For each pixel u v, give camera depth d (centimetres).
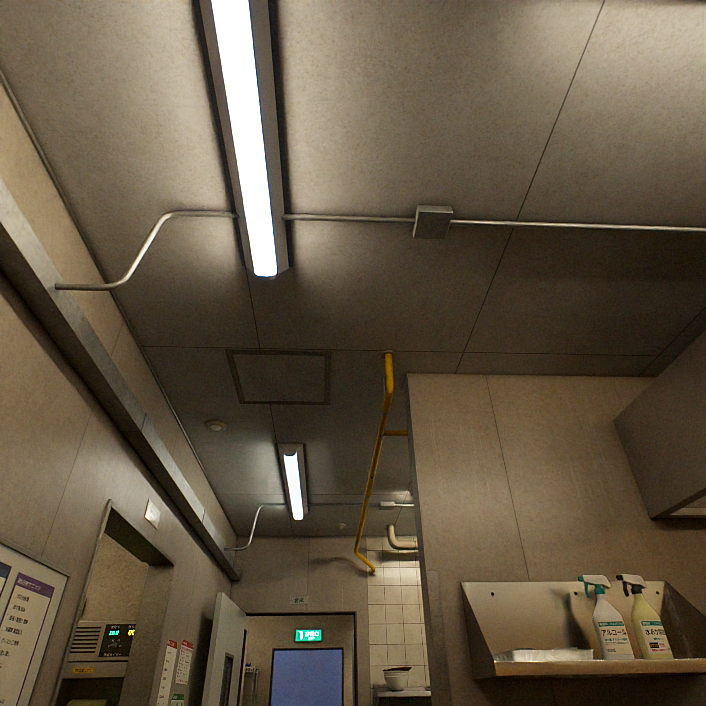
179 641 273.7
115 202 148.9
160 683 242.6
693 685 160.6
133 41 113.0
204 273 174.0
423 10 108.9
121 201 148.7
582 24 111.6
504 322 199.3
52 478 144.2
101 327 173.5
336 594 420.5
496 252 168.1
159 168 139.8
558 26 111.9
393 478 336.4
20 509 129.4
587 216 156.2
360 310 191.8
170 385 234.3
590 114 128.9
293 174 142.0
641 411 199.8
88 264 163.4
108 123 128.8
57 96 122.9
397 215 154.6
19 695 128.2
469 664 160.8
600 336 208.1
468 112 127.9
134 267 135.8
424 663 393.8
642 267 175.1
